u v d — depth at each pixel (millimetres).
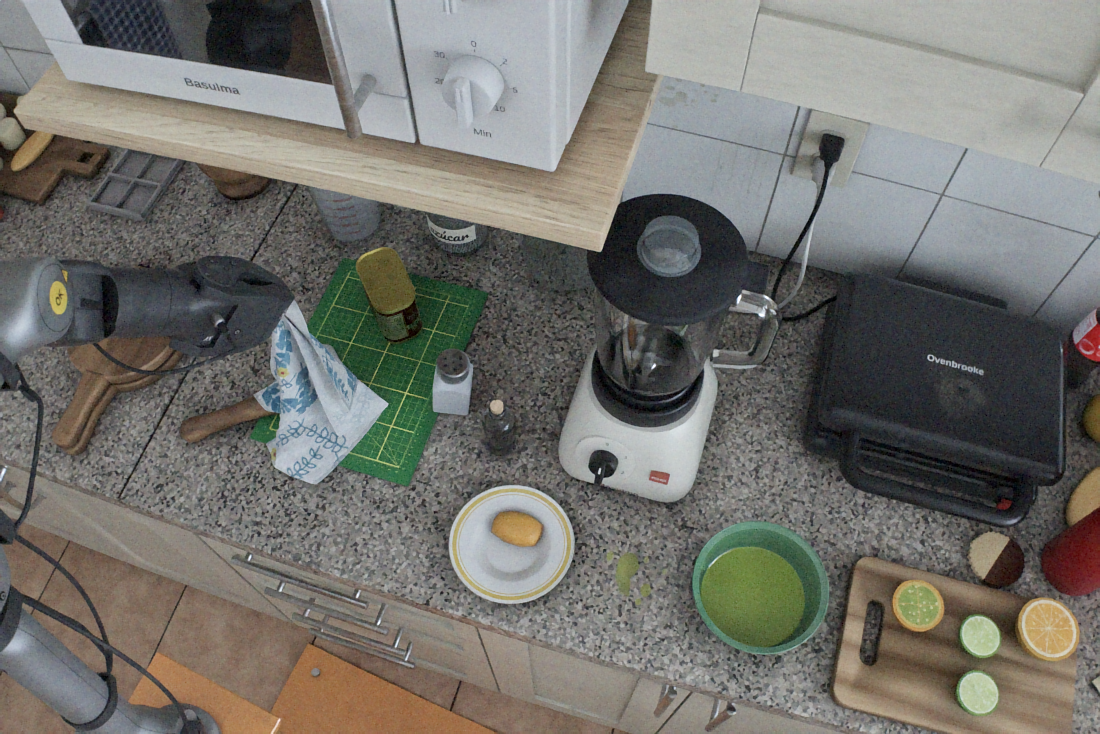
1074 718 916
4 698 1793
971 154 959
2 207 1304
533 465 1079
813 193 1097
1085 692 930
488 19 543
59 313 642
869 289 1056
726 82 600
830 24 538
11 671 606
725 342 1161
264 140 698
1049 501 1045
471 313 1184
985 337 1022
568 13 560
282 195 1297
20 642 596
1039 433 958
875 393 986
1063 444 954
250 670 1831
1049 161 563
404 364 1147
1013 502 950
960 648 942
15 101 1400
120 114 720
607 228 665
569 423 1010
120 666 1832
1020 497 945
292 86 652
